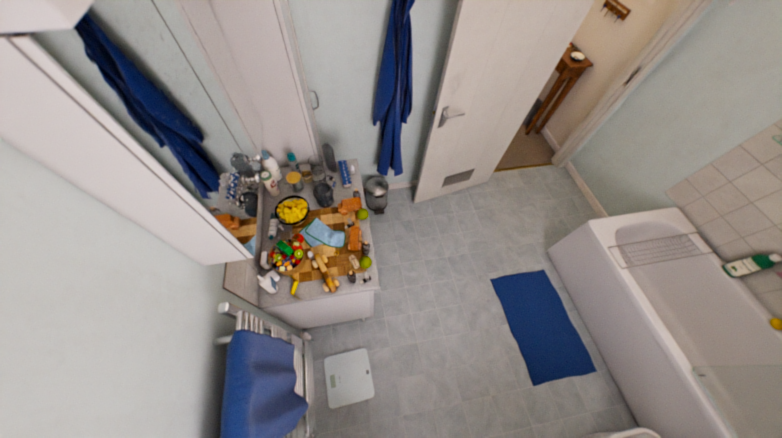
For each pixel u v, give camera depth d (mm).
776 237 1454
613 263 1652
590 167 2503
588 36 2347
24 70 304
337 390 1721
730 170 1592
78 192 464
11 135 365
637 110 2046
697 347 1784
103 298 482
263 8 924
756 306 1535
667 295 1925
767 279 1507
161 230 611
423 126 1983
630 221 1806
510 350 1887
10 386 343
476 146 2065
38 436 364
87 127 374
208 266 834
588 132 2360
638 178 2106
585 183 2579
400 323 1959
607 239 1731
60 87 328
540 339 1920
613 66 2174
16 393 347
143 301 569
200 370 725
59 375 398
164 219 579
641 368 1583
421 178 2172
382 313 1992
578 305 1982
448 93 1527
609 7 2111
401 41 1303
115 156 422
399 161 1995
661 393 1491
